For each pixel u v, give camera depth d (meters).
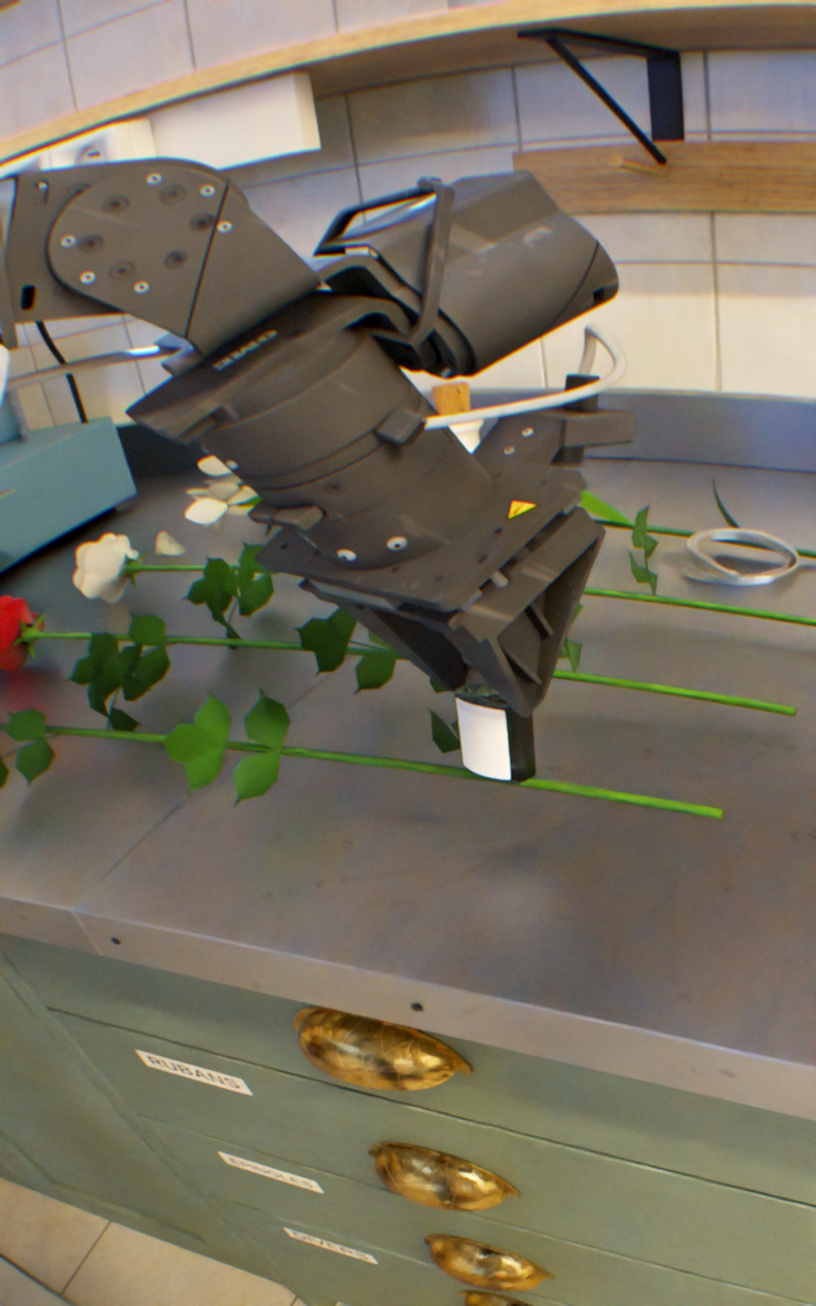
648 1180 0.622
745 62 0.414
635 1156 0.600
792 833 0.478
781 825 0.481
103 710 0.524
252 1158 0.825
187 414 0.224
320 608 0.646
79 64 0.404
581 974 0.430
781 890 0.455
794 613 0.609
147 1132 0.865
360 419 0.249
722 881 0.459
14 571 0.781
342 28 0.396
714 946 0.437
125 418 0.870
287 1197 0.885
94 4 0.326
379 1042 0.548
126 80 0.435
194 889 0.473
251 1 0.354
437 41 0.313
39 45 0.368
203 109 0.366
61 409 0.864
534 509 0.307
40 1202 1.390
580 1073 0.537
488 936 0.444
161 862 0.487
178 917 0.462
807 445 0.757
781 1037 0.408
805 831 0.478
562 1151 0.624
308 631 0.493
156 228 0.159
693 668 0.569
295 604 0.654
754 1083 0.420
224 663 0.608
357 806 0.503
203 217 0.163
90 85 0.435
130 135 0.372
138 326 0.748
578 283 0.237
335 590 0.338
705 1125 0.544
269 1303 1.295
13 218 0.138
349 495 0.277
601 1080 0.536
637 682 0.532
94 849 0.498
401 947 0.443
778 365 0.698
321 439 0.249
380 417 0.253
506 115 0.492
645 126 0.490
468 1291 0.946
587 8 0.273
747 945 0.436
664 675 0.565
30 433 0.739
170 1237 1.205
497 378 0.769
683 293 0.649
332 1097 0.663
